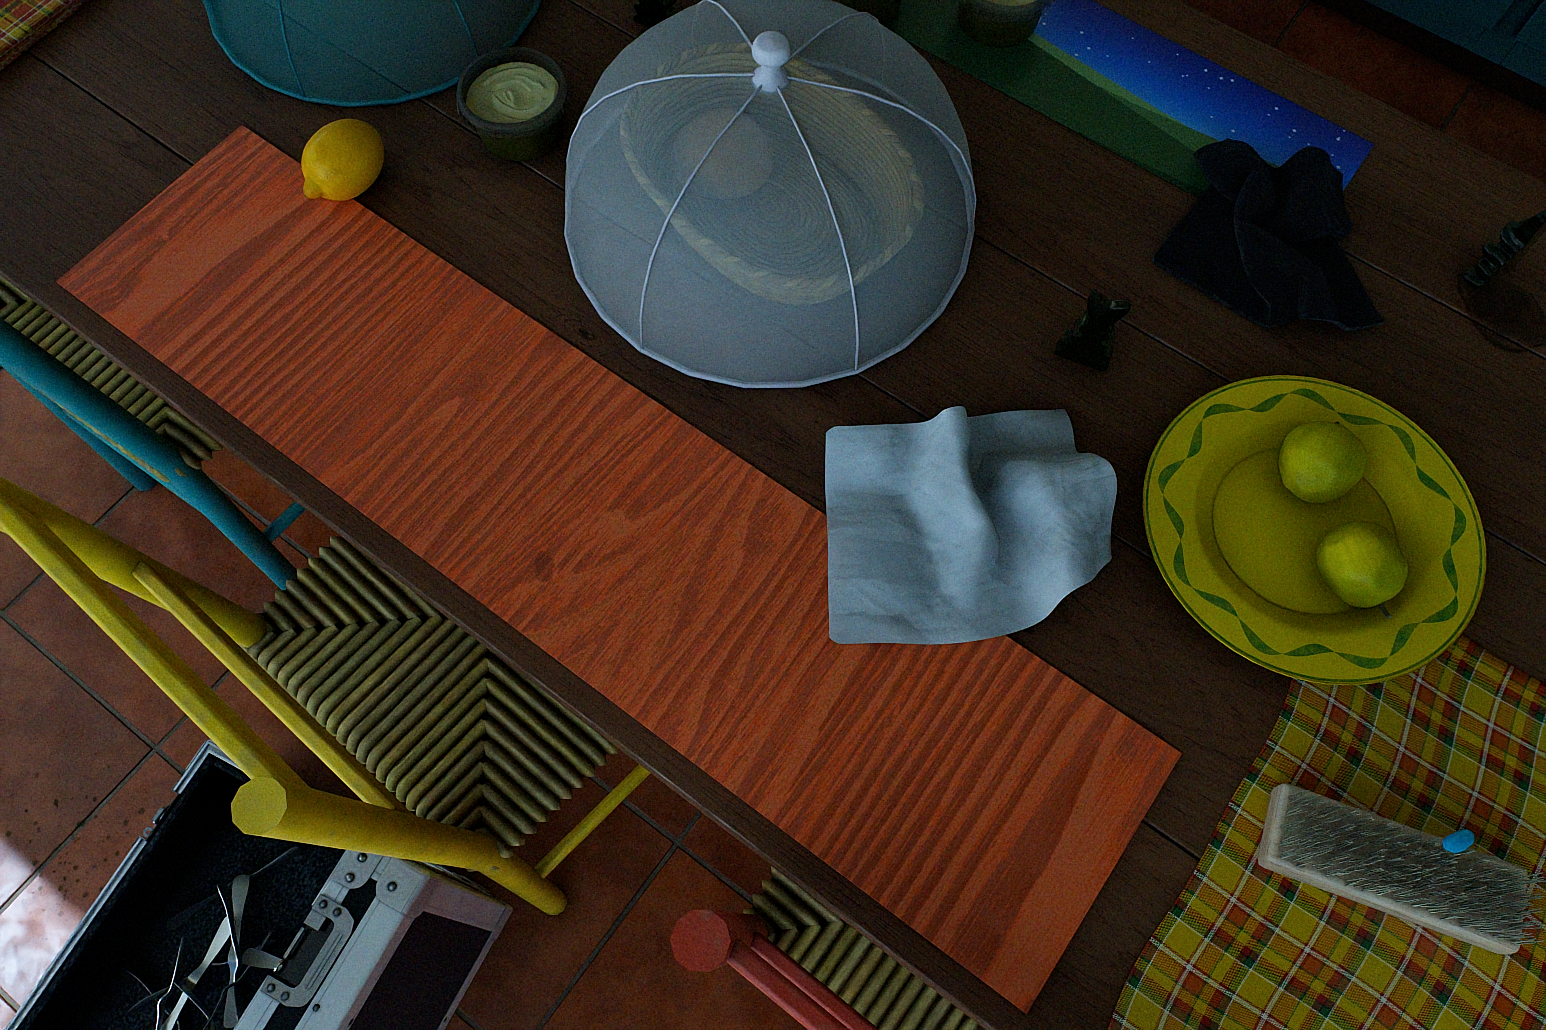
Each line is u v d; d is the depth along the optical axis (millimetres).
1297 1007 759
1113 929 779
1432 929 772
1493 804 813
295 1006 938
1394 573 824
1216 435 907
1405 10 2034
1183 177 1032
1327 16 2124
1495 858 776
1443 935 778
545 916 1491
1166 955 771
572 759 1117
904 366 953
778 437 926
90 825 1533
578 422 927
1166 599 873
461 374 944
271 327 961
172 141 1042
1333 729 833
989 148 1045
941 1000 1034
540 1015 1444
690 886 1506
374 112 1057
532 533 889
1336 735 831
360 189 995
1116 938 777
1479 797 815
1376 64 2079
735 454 920
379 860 983
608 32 1098
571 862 1518
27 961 1465
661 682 842
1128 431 930
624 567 878
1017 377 950
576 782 1117
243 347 954
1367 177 1034
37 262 990
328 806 718
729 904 1498
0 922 1484
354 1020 969
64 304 973
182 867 1423
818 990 823
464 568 877
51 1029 1310
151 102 1060
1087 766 820
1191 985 764
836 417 934
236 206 1011
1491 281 990
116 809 1541
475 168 1032
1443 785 818
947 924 777
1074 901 783
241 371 944
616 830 1534
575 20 1104
